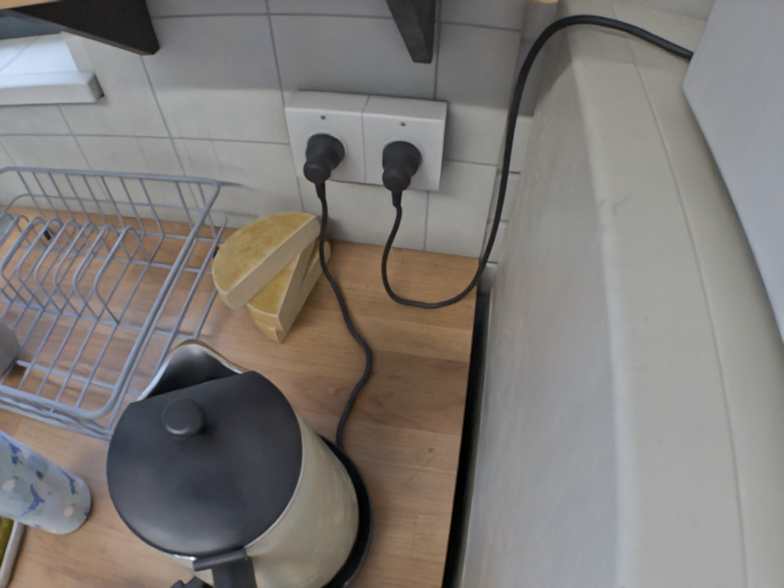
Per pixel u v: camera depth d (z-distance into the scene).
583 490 0.158
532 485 0.233
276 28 0.411
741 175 0.165
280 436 0.267
